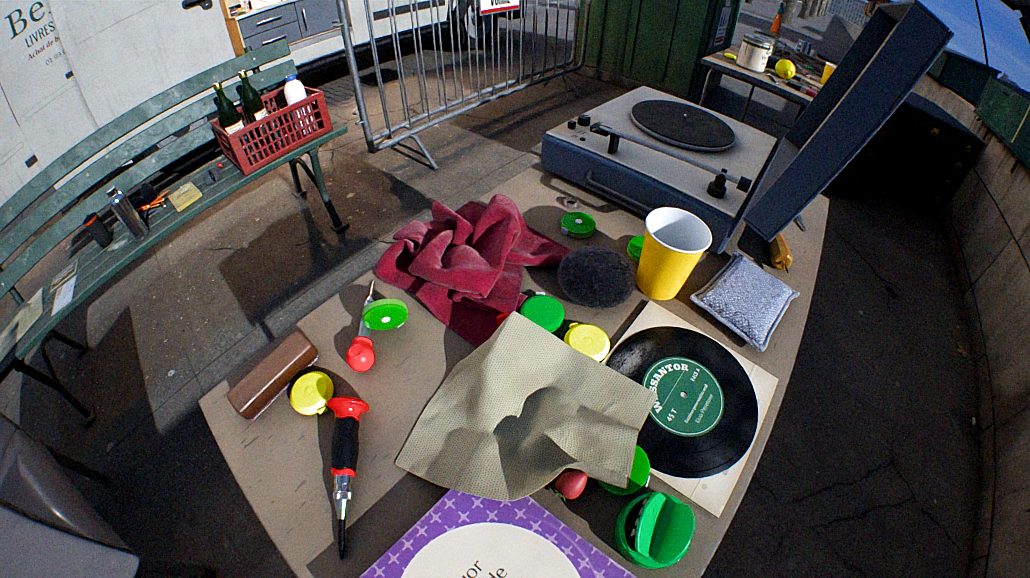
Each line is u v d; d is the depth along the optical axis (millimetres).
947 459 853
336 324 420
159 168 1104
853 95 264
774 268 493
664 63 2529
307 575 245
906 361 1164
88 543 354
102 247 914
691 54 2355
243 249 1554
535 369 375
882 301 1390
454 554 252
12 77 733
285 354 357
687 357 390
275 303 1345
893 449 928
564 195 590
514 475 301
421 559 247
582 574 242
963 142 1444
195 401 1045
